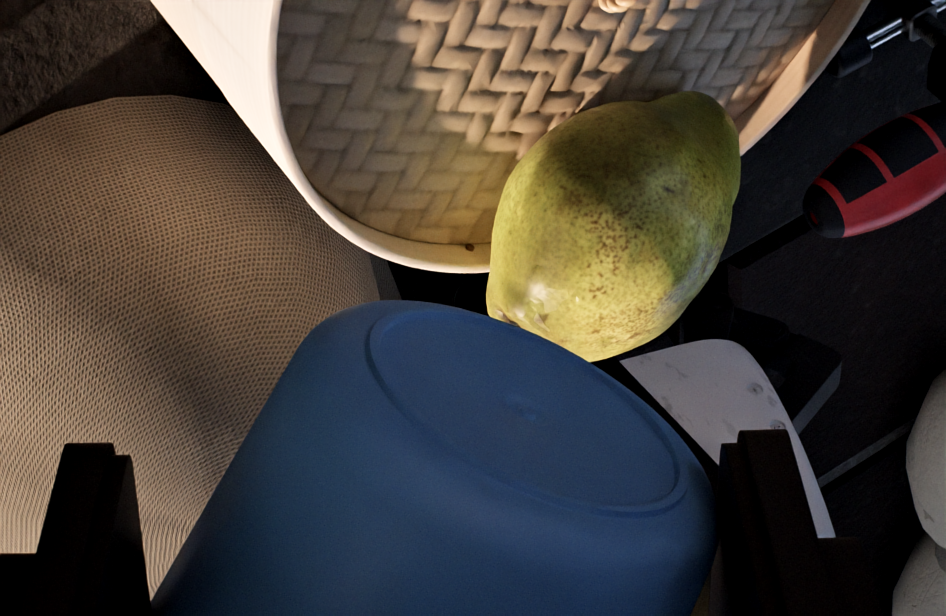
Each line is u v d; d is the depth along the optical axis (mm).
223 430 573
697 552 206
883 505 1078
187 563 218
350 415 198
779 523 200
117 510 205
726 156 548
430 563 193
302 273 583
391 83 509
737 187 557
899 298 940
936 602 1077
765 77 598
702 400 658
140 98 598
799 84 598
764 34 581
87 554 198
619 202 515
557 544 194
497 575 193
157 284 559
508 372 220
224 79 512
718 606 221
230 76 503
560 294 519
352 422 198
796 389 684
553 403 218
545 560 193
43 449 559
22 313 554
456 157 541
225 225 572
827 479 1028
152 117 594
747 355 678
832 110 802
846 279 902
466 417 205
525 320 525
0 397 555
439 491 193
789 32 589
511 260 524
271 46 471
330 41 489
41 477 563
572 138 526
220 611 205
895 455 1047
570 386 224
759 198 814
